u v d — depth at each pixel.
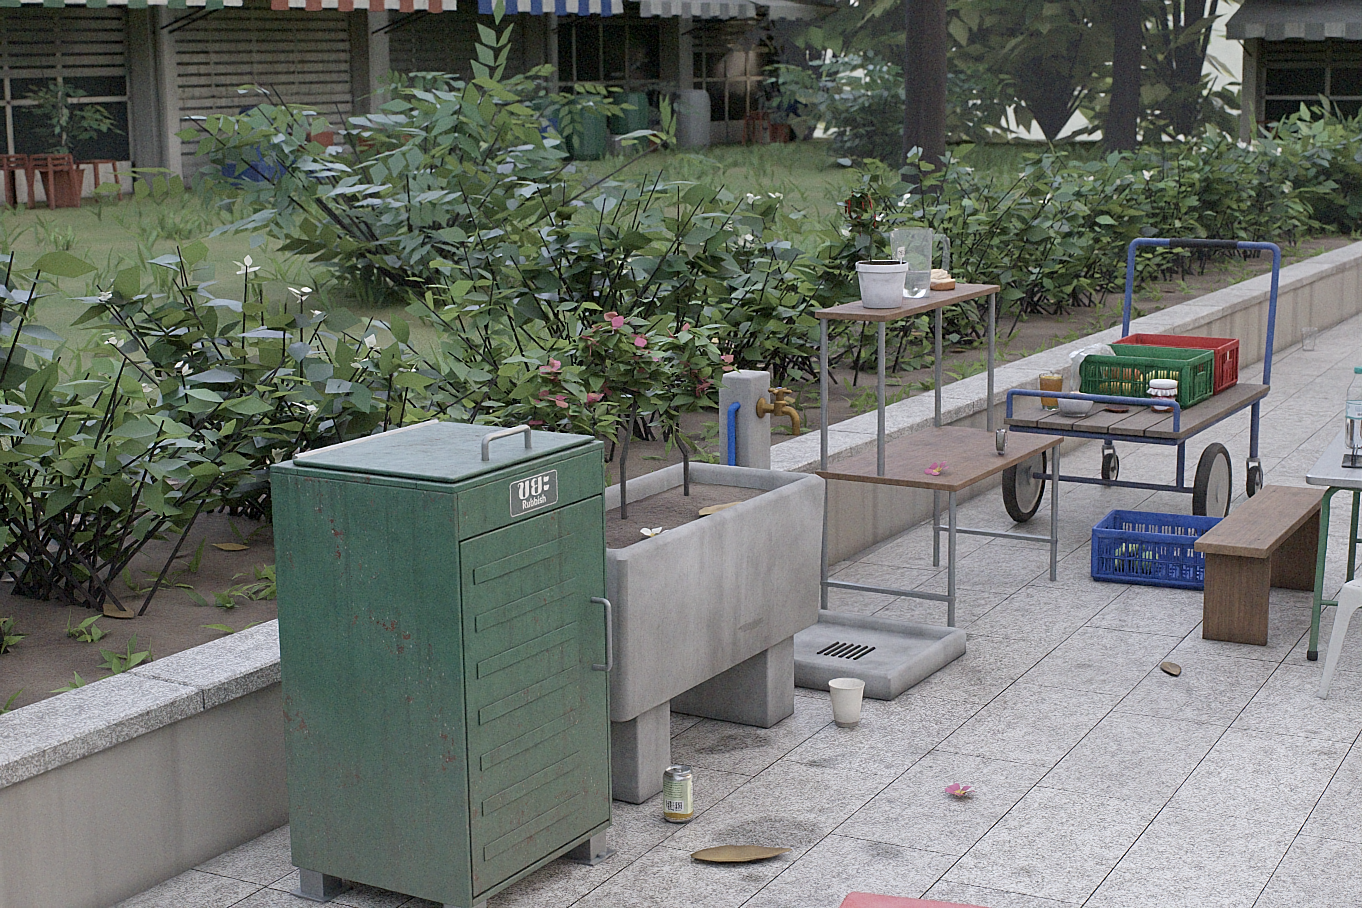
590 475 4.069
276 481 3.900
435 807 3.834
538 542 3.930
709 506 4.973
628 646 4.380
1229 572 5.694
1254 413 7.473
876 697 5.263
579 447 4.038
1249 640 5.699
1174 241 7.752
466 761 3.788
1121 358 7.121
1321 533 5.497
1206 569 5.724
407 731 3.837
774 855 4.206
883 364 5.722
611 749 4.550
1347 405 5.743
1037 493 7.312
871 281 5.807
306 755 3.983
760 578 4.870
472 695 3.785
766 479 5.159
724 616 4.738
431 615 3.759
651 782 4.575
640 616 4.407
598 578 4.125
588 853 4.213
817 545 5.115
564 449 4.020
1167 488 6.953
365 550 3.815
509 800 3.913
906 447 6.206
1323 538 5.495
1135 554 6.350
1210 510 6.824
